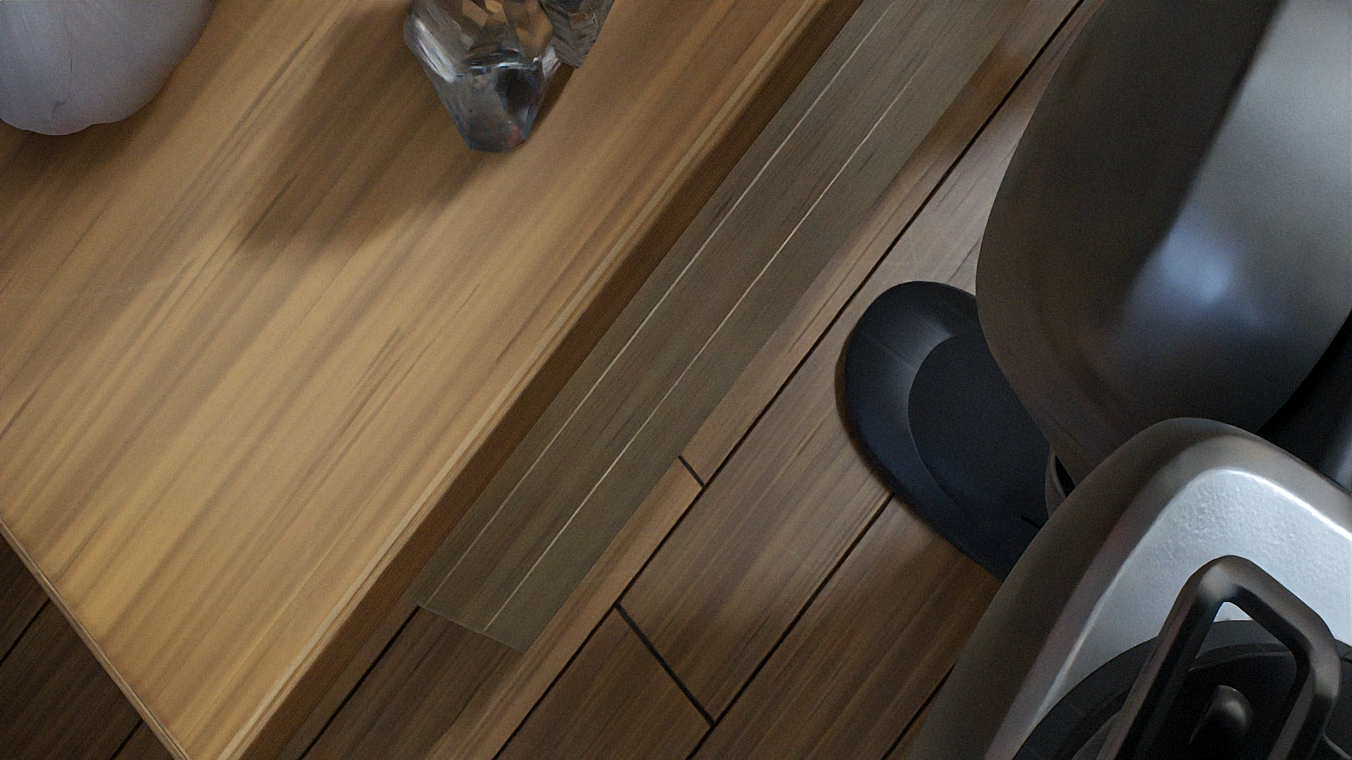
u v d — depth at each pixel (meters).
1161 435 0.515
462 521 0.842
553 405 0.845
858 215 1.167
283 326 0.525
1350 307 0.557
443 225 0.525
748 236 0.953
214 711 0.520
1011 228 0.673
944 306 1.252
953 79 1.142
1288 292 0.563
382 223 0.526
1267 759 0.435
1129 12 0.651
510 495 0.888
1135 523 0.500
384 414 0.523
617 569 1.271
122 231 0.528
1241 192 0.565
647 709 1.265
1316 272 0.560
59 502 0.525
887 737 1.259
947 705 0.525
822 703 1.262
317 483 0.523
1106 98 0.630
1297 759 0.433
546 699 1.268
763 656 1.265
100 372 0.526
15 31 0.493
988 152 1.277
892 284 1.275
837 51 0.863
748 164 0.860
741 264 0.981
